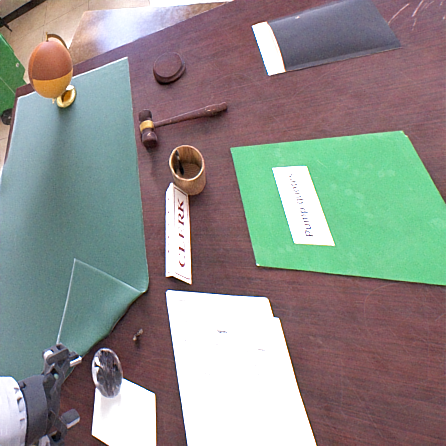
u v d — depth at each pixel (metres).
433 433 0.382
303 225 0.550
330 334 0.472
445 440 0.375
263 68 0.732
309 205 0.558
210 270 0.608
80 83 1.132
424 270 0.444
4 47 2.056
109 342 0.661
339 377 0.447
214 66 0.817
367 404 0.422
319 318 0.487
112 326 0.662
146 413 0.560
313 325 0.487
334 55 0.647
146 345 0.616
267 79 0.714
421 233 0.462
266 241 0.573
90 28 1.735
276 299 0.528
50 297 0.798
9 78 2.250
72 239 0.839
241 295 0.560
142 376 0.596
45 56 0.938
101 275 0.739
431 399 0.394
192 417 0.513
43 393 0.469
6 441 0.392
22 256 0.920
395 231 0.479
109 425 0.580
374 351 0.439
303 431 0.436
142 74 0.964
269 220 0.585
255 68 0.745
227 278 0.585
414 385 0.406
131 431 0.557
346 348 0.456
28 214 0.985
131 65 1.013
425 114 0.521
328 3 0.708
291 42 0.708
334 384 0.447
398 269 0.459
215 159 0.703
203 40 0.879
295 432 0.440
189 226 0.670
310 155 0.593
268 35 0.763
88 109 1.041
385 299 0.455
